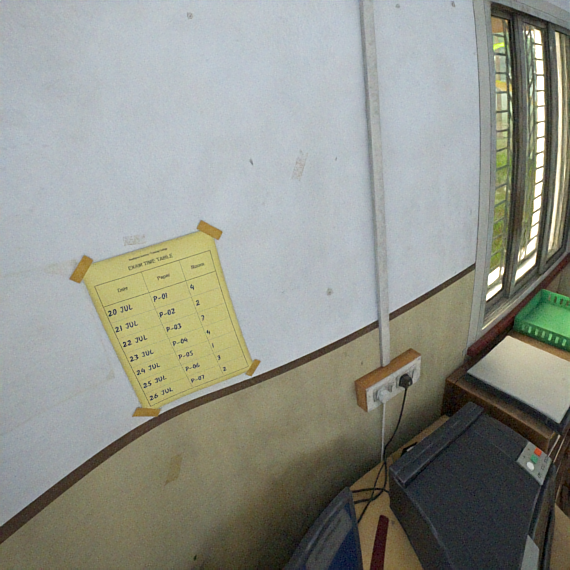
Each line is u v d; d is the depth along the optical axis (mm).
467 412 931
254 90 594
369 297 845
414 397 1075
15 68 368
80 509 504
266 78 603
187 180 547
